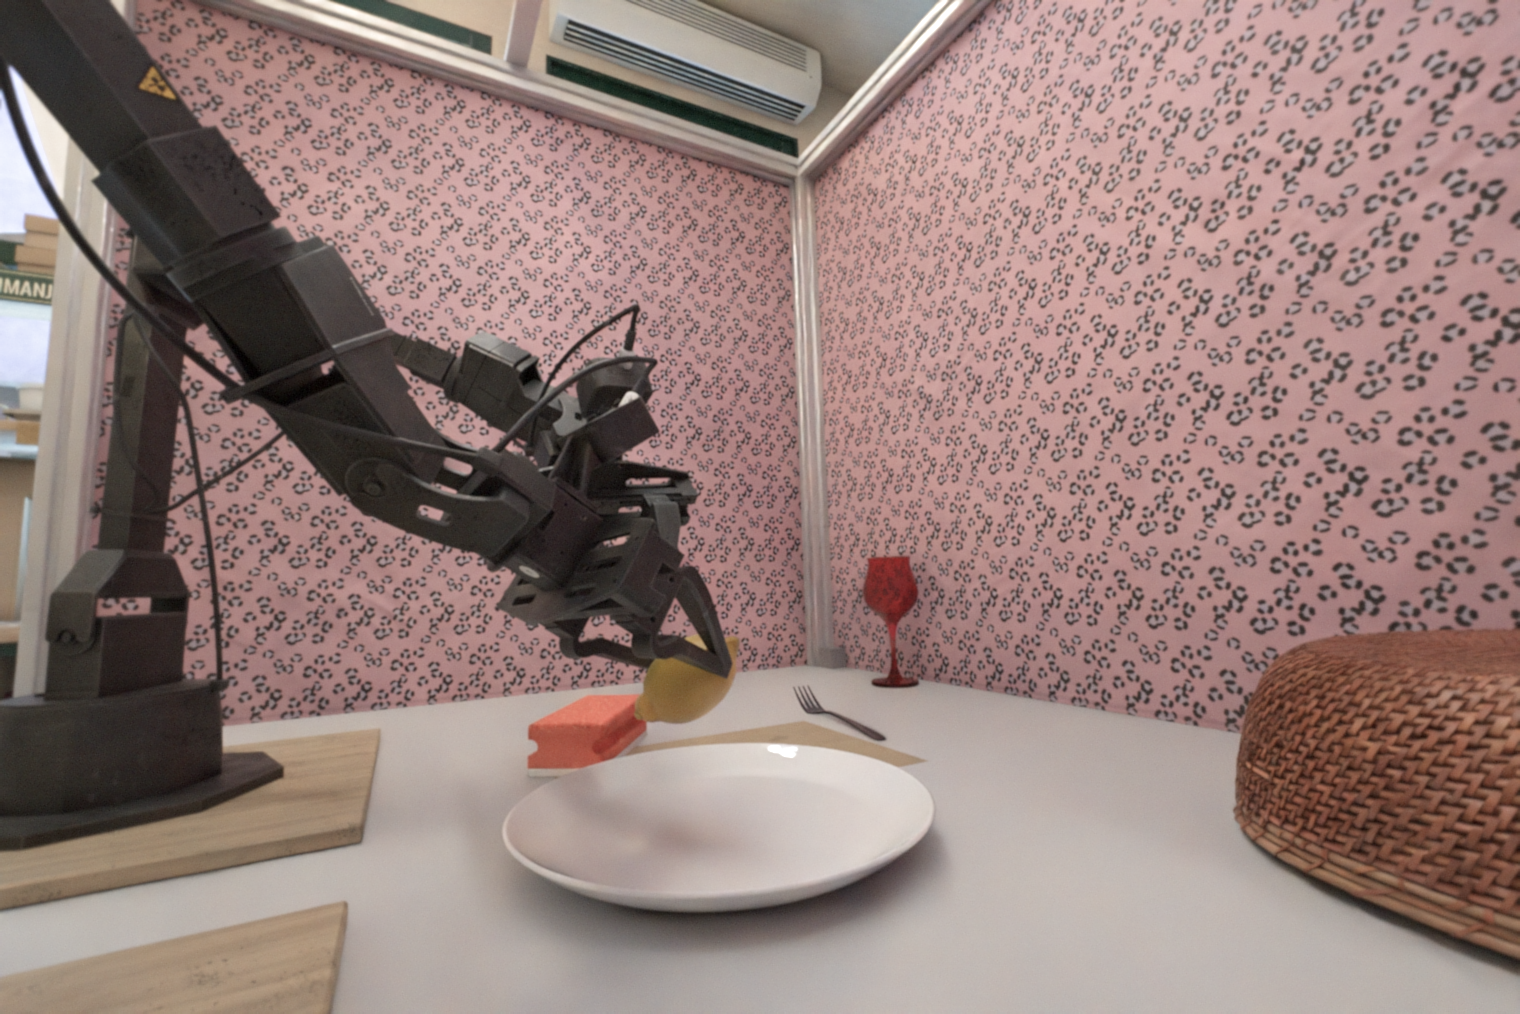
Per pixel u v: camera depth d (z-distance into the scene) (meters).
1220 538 0.665
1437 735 0.292
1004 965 0.274
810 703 0.829
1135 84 0.757
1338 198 0.587
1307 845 0.334
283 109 0.951
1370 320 0.565
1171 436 0.710
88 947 0.311
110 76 0.216
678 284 1.229
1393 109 0.556
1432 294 0.531
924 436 1.052
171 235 0.243
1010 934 0.298
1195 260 0.693
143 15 0.885
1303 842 0.335
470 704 0.945
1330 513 0.586
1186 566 0.693
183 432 0.854
